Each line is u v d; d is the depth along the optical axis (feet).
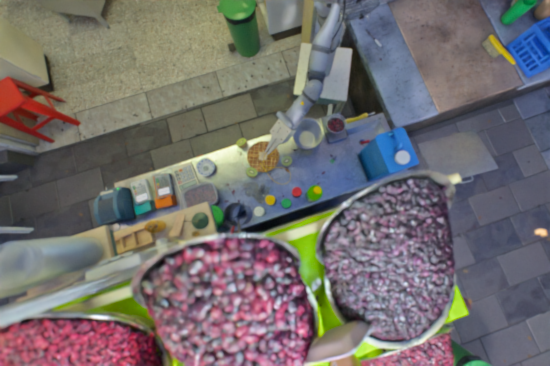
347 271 1.610
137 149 6.659
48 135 6.714
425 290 1.587
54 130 6.739
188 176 3.542
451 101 5.043
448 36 5.295
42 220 6.331
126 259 1.852
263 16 6.934
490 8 5.408
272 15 6.289
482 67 5.176
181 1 7.448
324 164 3.642
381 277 1.545
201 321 1.354
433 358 2.127
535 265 6.194
